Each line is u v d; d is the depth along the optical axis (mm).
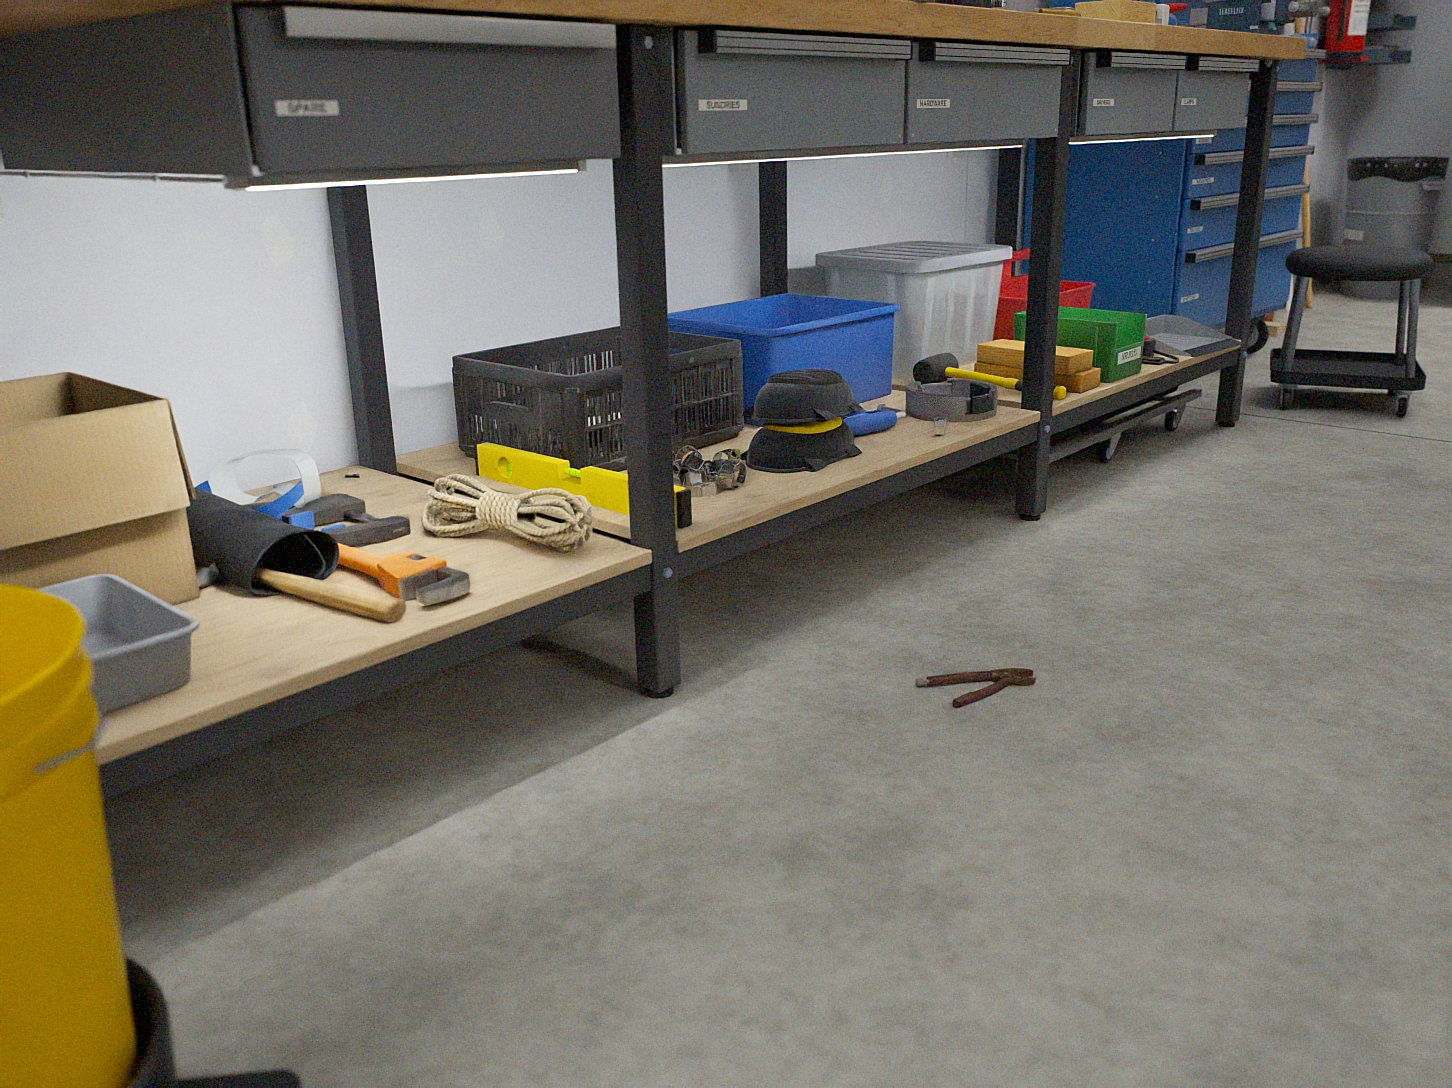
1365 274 3094
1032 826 1383
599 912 1248
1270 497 2540
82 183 1707
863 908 1246
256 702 1242
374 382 2010
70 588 1359
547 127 1347
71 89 1338
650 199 1499
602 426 1931
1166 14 2358
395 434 2159
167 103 1203
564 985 1143
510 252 2262
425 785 1495
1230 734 1578
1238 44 2559
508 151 1316
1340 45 4885
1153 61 2305
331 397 2053
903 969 1155
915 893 1268
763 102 1590
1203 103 2561
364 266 1956
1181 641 1858
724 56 1522
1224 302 3563
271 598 1484
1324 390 3494
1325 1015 1086
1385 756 1517
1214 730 1589
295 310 1975
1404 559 2176
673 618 1683
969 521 2428
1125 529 2363
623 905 1258
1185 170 3222
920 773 1500
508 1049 1066
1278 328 4329
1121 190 3329
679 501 1695
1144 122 2383
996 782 1476
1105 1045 1056
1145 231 3314
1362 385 3164
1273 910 1230
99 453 1359
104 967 826
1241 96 2696
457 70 1251
